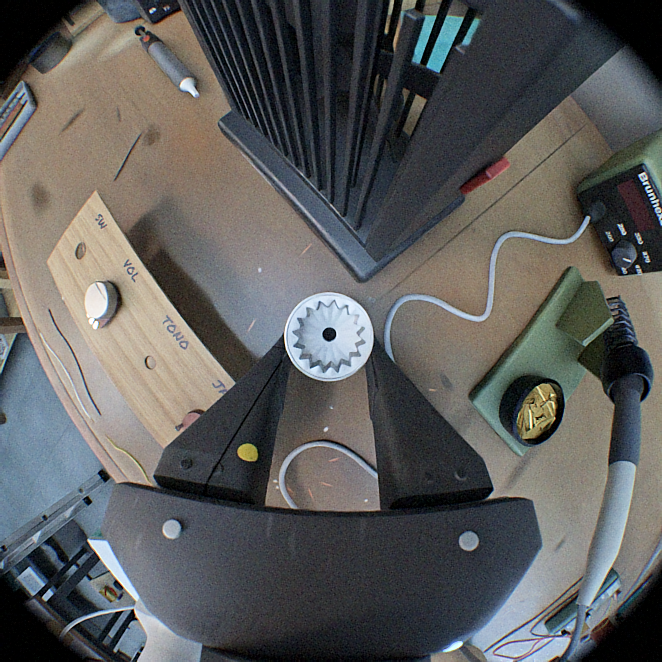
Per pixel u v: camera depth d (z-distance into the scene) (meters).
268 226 0.192
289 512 0.069
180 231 0.192
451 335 0.196
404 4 0.168
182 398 0.153
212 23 0.069
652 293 0.194
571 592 0.217
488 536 0.060
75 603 1.238
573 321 0.165
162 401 0.153
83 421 0.201
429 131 0.050
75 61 0.177
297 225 0.192
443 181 0.062
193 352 0.152
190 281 0.194
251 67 0.089
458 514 0.067
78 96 0.182
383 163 0.161
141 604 0.303
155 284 0.150
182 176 0.190
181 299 0.195
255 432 0.099
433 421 0.105
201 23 0.077
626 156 0.124
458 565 0.054
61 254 0.148
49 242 0.191
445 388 0.198
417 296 0.191
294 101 0.089
